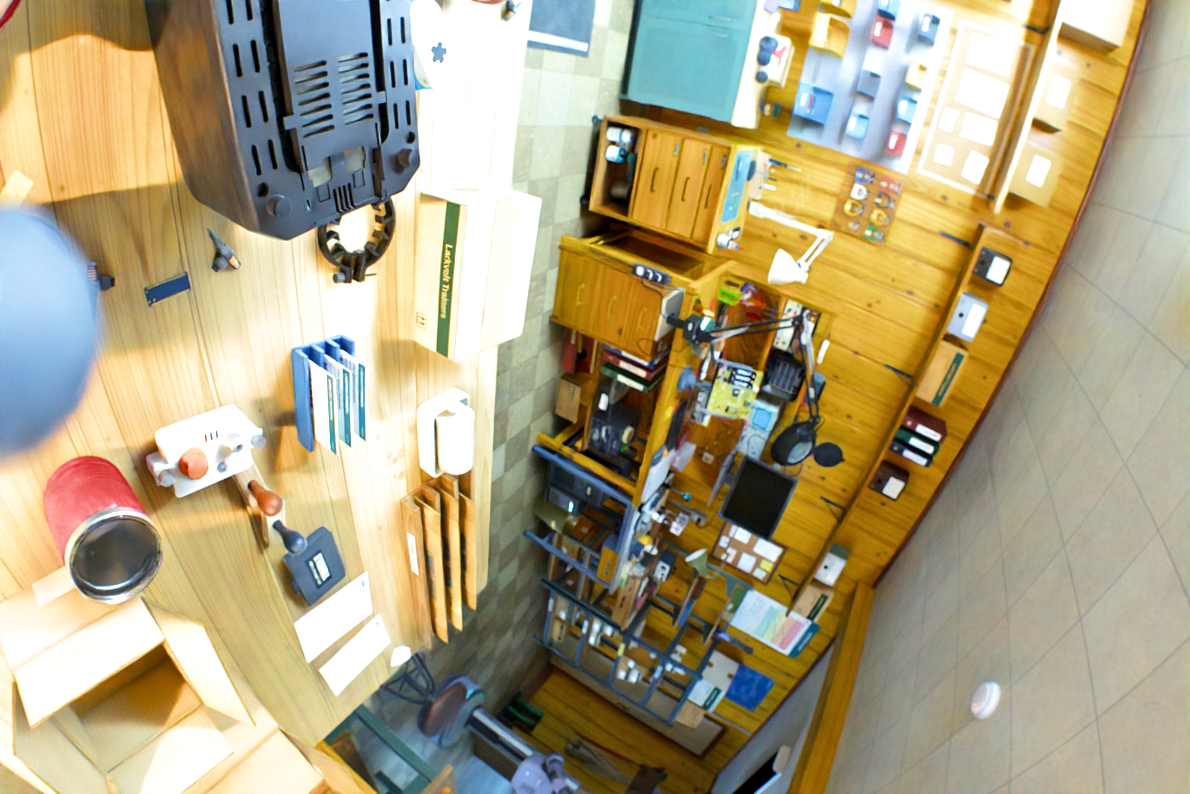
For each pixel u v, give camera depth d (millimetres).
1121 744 641
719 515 2868
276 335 516
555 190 2339
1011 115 1784
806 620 3587
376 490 767
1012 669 1184
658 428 2611
